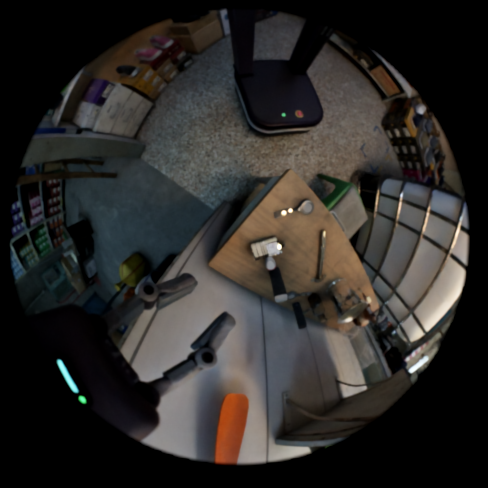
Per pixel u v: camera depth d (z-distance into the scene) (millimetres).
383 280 543
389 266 513
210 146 822
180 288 77
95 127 317
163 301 64
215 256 312
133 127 625
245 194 974
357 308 245
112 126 439
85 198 989
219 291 299
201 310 227
